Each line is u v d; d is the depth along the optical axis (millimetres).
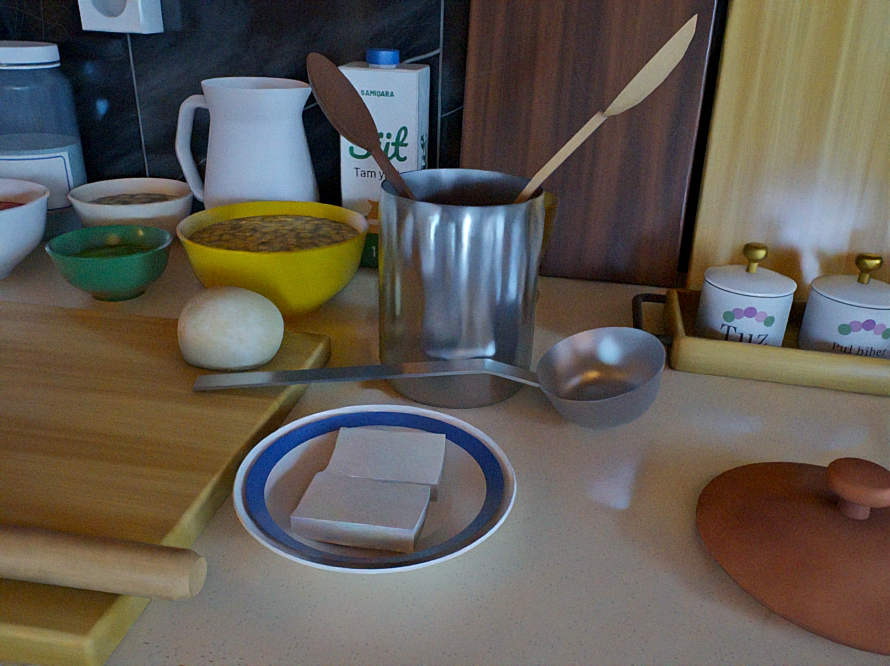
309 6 744
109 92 815
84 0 740
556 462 451
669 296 639
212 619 330
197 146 823
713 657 321
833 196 680
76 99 825
